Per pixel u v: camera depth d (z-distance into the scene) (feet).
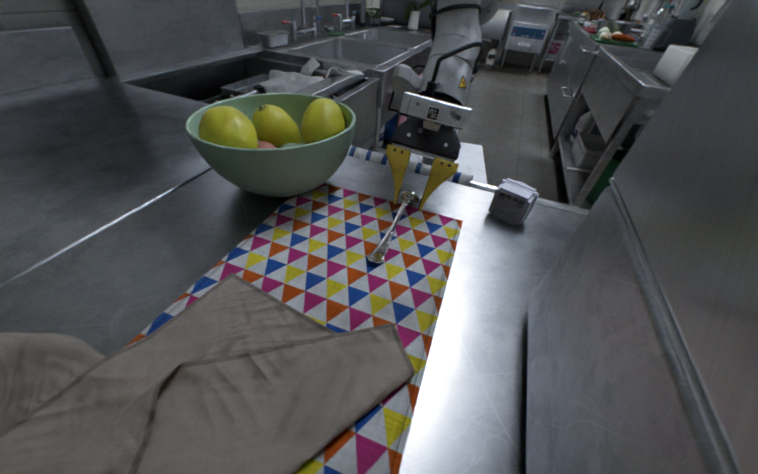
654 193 0.589
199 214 1.470
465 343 1.050
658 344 0.460
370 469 0.755
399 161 1.502
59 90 2.569
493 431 0.849
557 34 17.878
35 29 2.463
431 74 1.389
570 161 7.408
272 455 0.742
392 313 1.108
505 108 12.428
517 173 8.168
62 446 0.727
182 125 2.221
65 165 1.707
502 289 1.248
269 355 0.944
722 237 0.410
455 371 0.972
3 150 1.780
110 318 1.023
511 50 19.147
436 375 0.957
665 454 0.390
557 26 16.327
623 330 0.549
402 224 1.510
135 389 0.823
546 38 18.171
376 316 1.094
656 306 0.499
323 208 1.562
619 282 0.609
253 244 1.326
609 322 0.599
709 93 0.526
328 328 1.035
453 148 1.460
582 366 0.642
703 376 0.374
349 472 0.748
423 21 7.622
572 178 6.739
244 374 0.899
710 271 0.411
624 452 0.457
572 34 11.426
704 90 0.542
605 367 0.566
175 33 3.383
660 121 0.649
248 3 4.348
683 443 0.371
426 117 1.272
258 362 0.927
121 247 1.270
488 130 10.418
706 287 0.410
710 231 0.432
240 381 0.884
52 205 1.440
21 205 1.424
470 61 1.393
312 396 0.861
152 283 1.144
